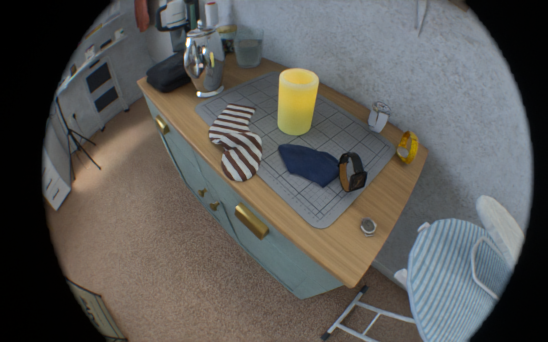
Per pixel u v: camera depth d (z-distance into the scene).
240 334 0.832
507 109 0.242
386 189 0.408
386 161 0.449
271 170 0.414
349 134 0.489
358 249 0.334
